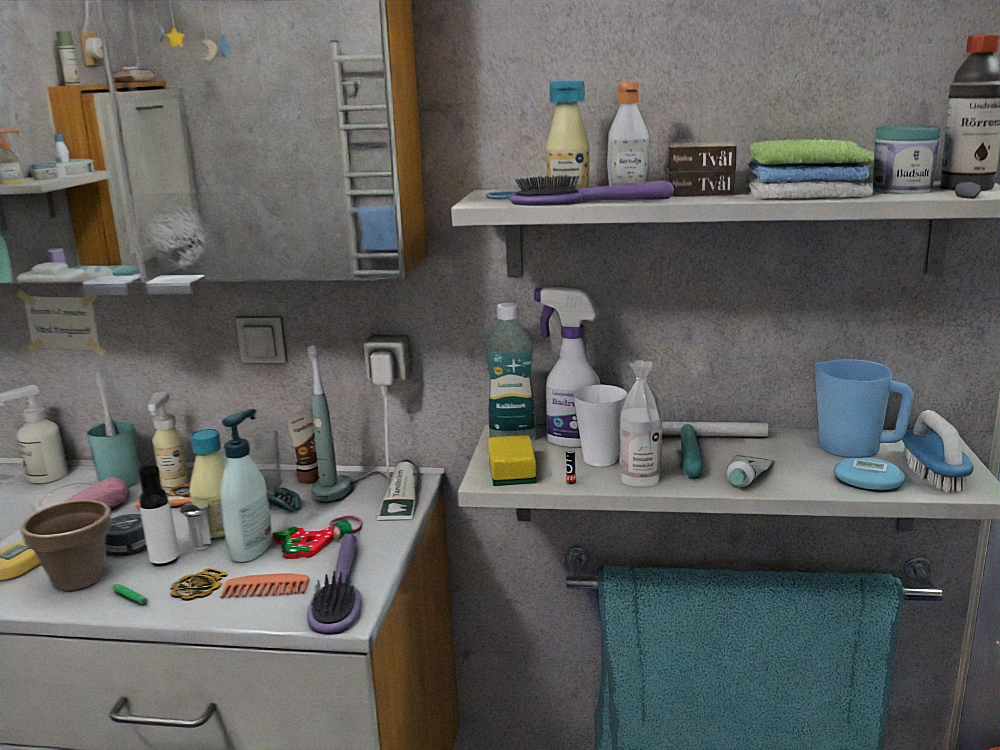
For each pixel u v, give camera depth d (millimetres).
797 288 1409
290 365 1566
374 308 1512
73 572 1242
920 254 1367
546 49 1345
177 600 1227
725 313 1436
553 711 1725
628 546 1591
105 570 1310
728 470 1284
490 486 1320
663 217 1214
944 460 1253
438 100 1390
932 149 1196
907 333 1408
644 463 1286
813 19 1284
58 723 1250
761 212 1195
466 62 1366
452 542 1636
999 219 1336
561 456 1411
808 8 1280
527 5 1329
